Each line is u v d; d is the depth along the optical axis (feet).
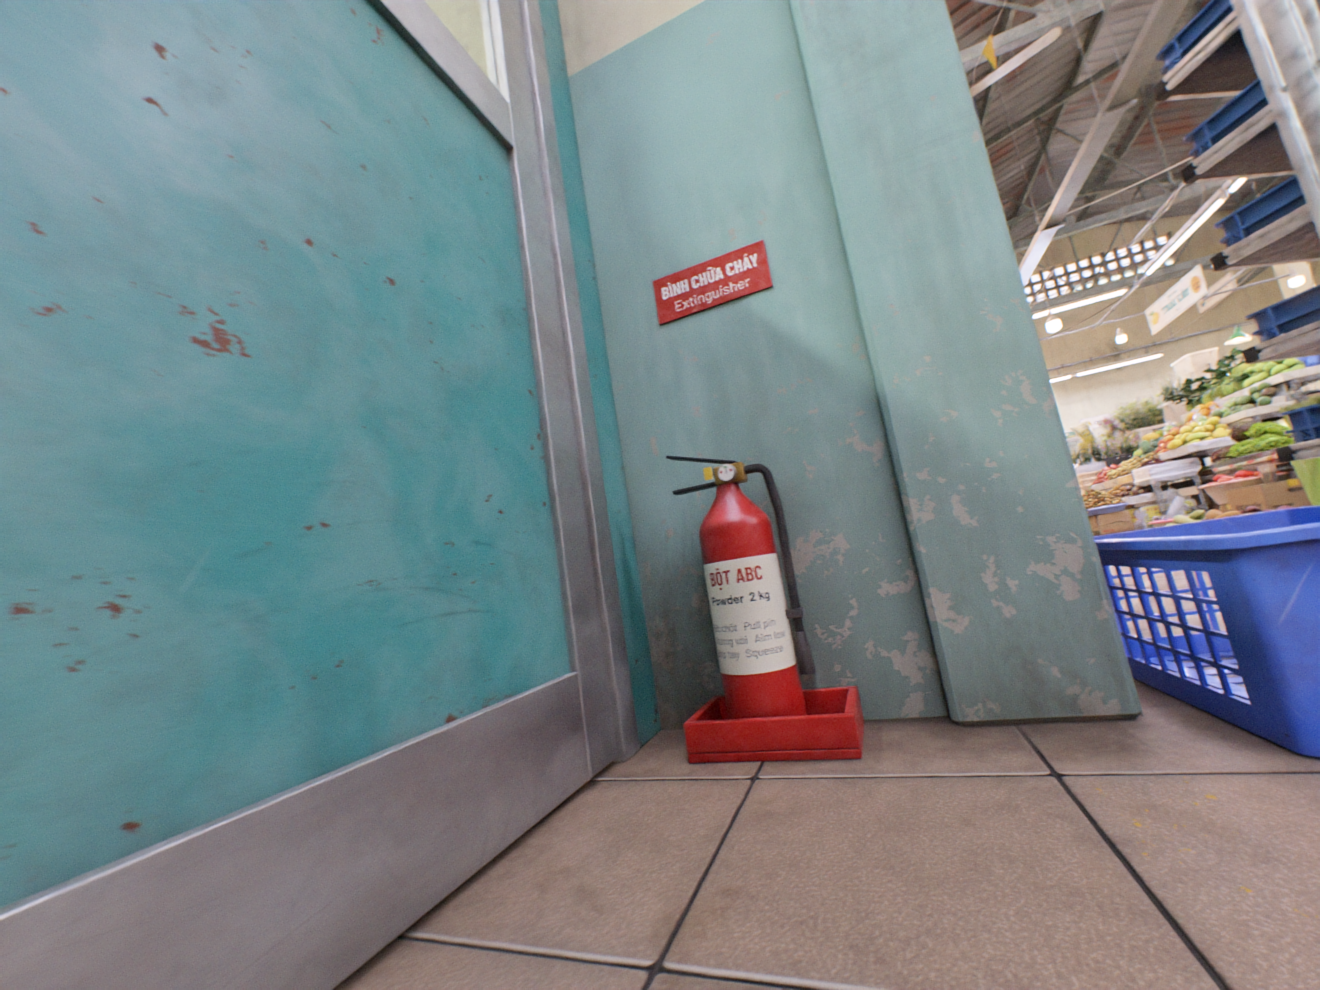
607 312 3.215
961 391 2.308
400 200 1.889
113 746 0.942
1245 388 16.630
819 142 2.812
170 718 1.022
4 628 0.853
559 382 2.618
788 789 1.872
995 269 2.300
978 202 2.349
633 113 3.271
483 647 1.833
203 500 1.144
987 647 2.189
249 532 1.216
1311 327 2.837
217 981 0.979
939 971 0.987
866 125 2.564
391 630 1.510
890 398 2.414
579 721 2.207
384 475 1.593
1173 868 1.165
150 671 1.008
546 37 3.268
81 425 0.986
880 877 1.294
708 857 1.509
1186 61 3.232
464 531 1.859
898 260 2.454
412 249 1.896
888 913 1.163
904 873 1.295
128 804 0.945
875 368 2.466
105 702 0.943
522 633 2.041
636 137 3.247
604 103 3.360
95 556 0.969
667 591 2.912
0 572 0.860
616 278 3.212
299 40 1.618
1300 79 2.655
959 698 2.210
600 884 1.458
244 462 1.236
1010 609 2.170
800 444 2.710
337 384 1.505
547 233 2.816
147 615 1.020
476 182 2.358
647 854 1.579
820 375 2.703
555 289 2.774
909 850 1.388
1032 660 2.127
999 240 2.304
